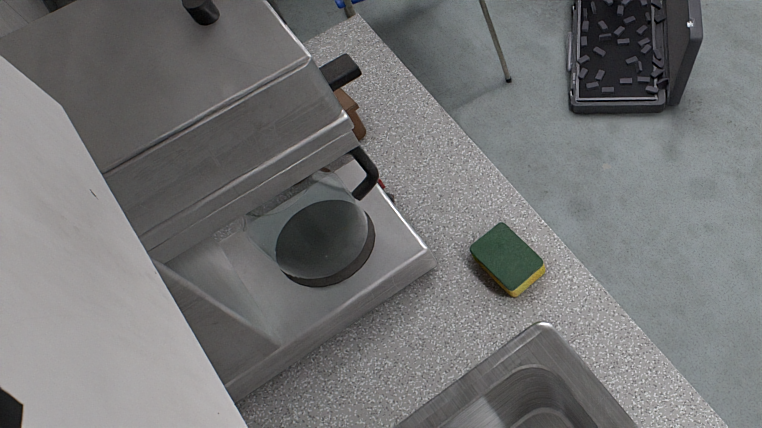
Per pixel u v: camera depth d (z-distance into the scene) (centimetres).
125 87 54.2
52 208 29.9
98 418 21.7
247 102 54.6
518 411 98.9
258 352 80.4
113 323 27.5
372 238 89.0
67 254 28.1
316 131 62.0
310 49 112.0
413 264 88.9
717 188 205.6
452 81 225.3
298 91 57.1
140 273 34.4
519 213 97.8
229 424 31.4
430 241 96.0
